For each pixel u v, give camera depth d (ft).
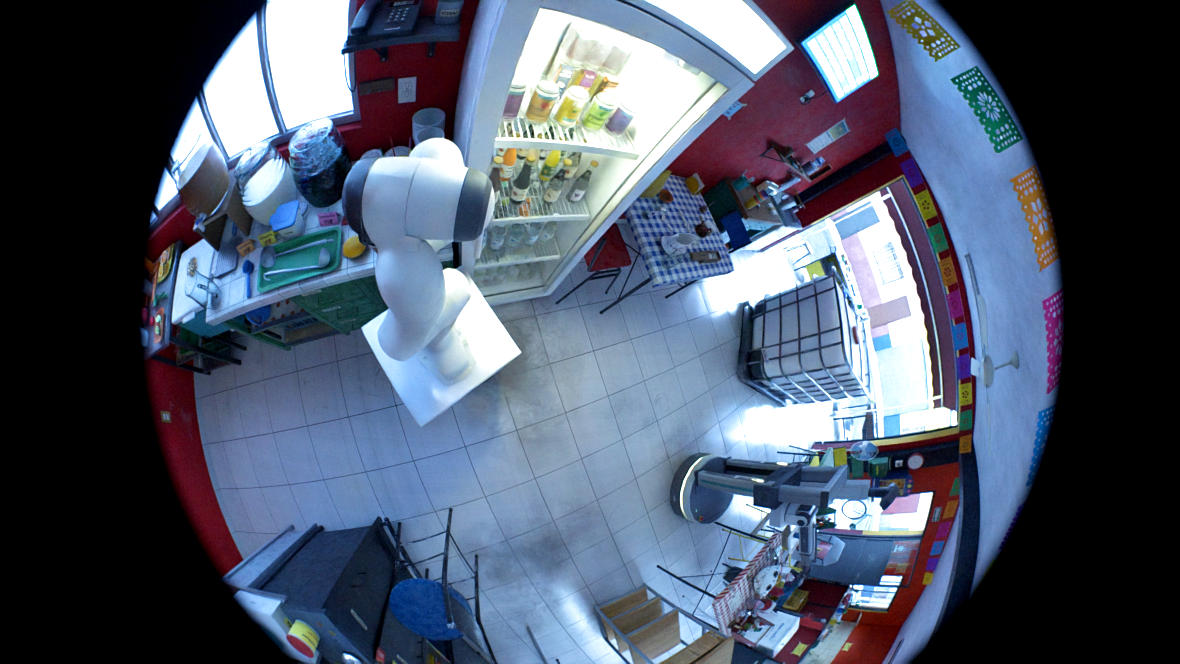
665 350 7.444
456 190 0.903
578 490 5.324
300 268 1.851
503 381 5.308
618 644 3.493
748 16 0.817
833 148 5.522
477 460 4.606
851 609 5.281
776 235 9.534
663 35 1.010
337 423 3.413
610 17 0.854
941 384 6.143
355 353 3.969
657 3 0.782
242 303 1.307
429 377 2.548
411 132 2.602
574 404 5.870
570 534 4.907
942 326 5.998
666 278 4.761
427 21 1.147
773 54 1.116
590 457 5.678
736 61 1.229
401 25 0.919
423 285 1.013
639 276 7.720
